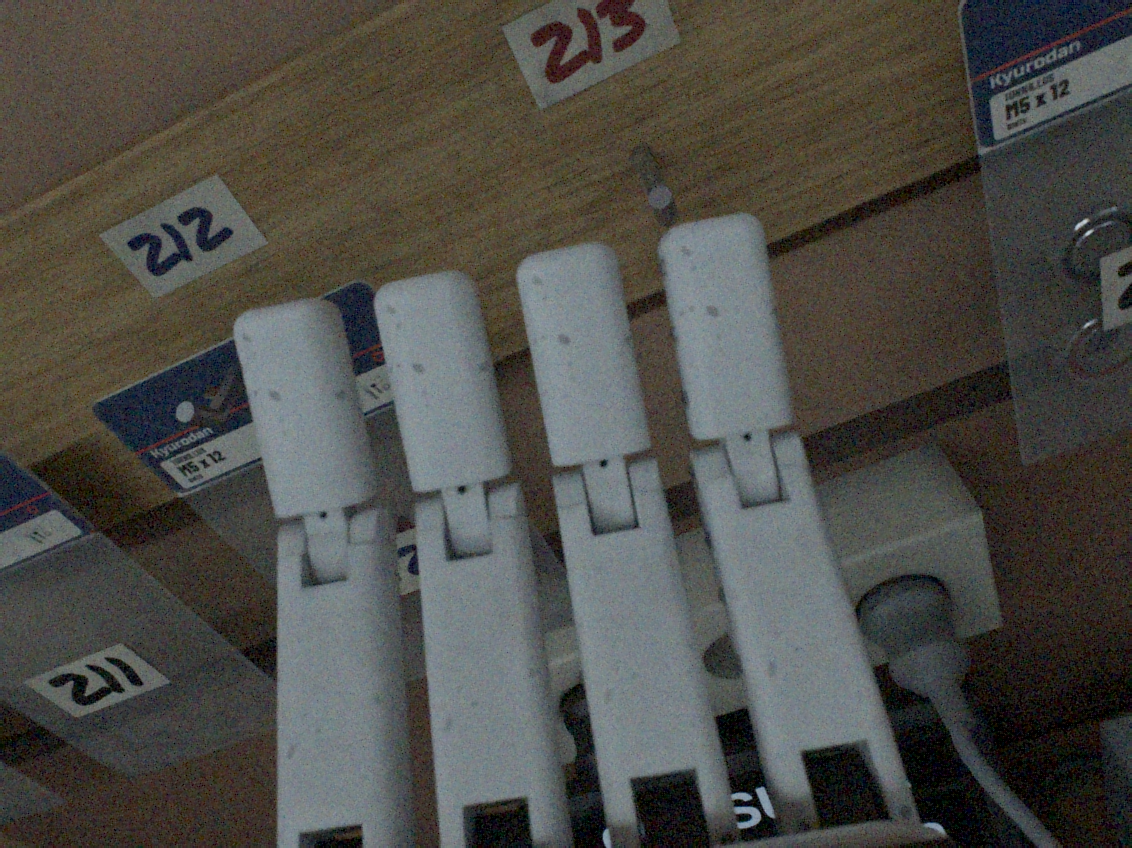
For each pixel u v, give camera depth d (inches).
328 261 11.23
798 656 4.13
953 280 13.06
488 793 4.04
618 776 4.00
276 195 10.63
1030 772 20.48
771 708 4.05
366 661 4.39
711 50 9.95
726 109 10.39
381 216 10.90
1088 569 17.57
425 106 10.10
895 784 3.84
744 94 10.29
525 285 4.57
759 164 10.85
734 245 4.47
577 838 17.00
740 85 10.23
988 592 14.87
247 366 4.64
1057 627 18.71
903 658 13.73
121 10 9.95
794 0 9.69
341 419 4.68
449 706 4.24
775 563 4.34
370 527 4.78
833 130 10.65
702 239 4.47
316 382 4.62
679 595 4.36
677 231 4.52
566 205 11.00
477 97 10.08
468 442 4.63
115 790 19.87
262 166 10.39
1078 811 19.52
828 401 14.33
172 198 10.53
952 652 13.55
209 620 16.52
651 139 10.55
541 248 11.34
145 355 11.89
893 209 12.25
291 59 9.90
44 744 18.58
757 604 4.26
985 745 15.29
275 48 10.33
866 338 13.60
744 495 4.66
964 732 12.89
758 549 4.38
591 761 14.75
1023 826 12.15
